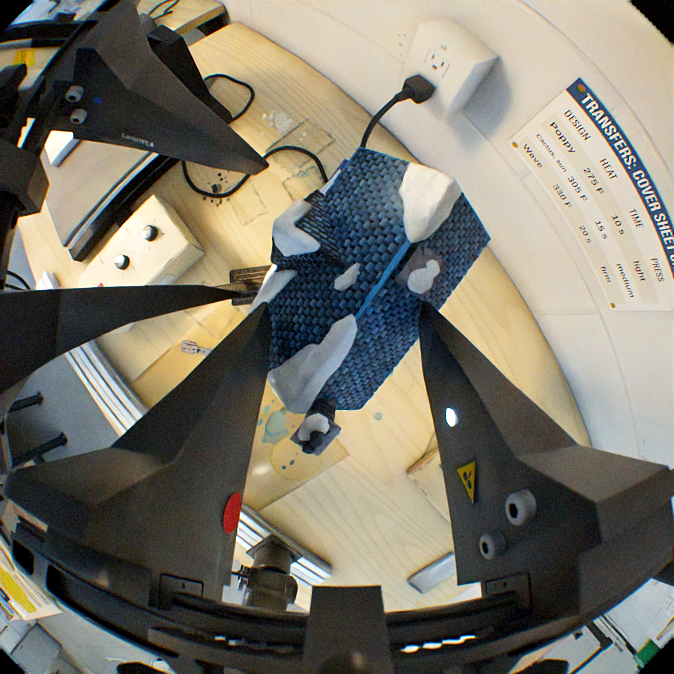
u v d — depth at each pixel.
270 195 0.461
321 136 0.458
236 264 0.466
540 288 0.422
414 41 0.205
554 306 0.414
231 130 0.082
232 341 0.078
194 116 0.071
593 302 0.321
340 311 0.085
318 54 0.399
